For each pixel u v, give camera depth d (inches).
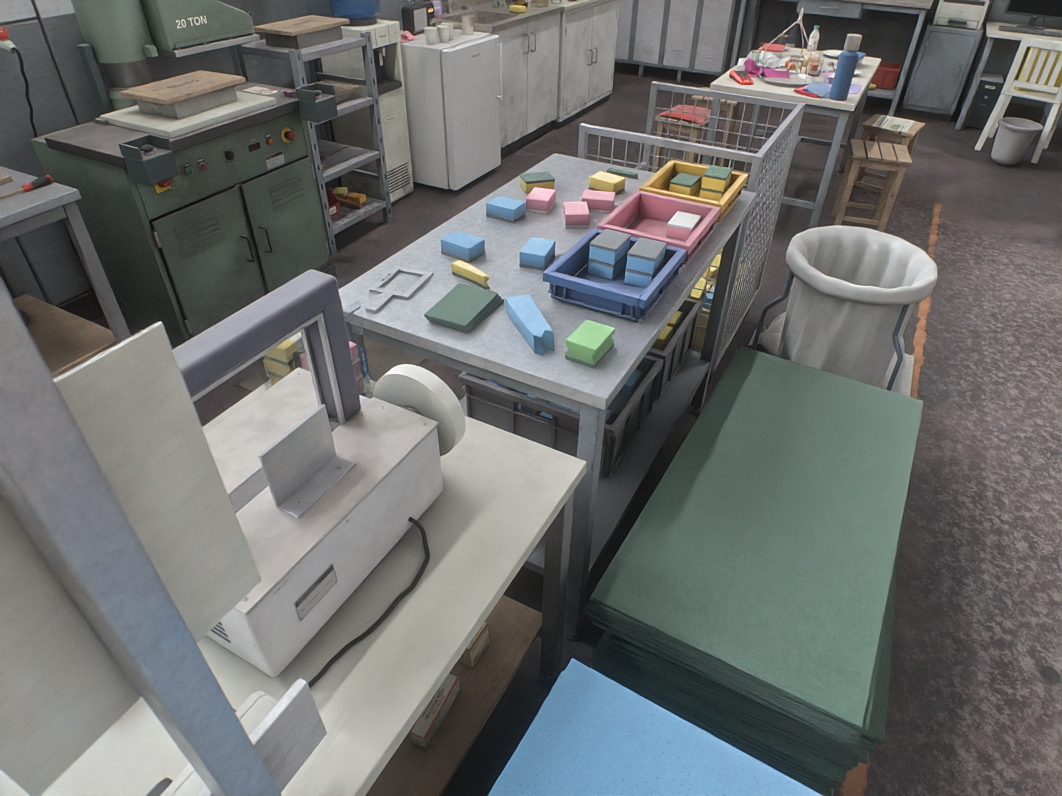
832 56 163.69
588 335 51.48
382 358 109.76
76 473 14.09
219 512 20.38
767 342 111.97
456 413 42.70
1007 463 92.22
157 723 33.19
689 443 63.70
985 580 76.61
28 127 99.11
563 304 58.57
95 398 15.64
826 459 62.19
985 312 124.75
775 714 48.42
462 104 154.58
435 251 66.33
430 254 65.80
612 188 77.69
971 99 211.83
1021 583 76.30
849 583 51.25
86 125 95.67
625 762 38.20
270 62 133.53
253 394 54.28
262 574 32.51
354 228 149.49
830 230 85.58
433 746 52.25
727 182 76.12
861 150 142.39
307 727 28.91
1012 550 80.11
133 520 17.65
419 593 39.60
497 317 56.71
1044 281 135.08
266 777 24.31
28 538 15.18
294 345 51.82
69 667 17.20
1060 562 78.71
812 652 46.63
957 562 78.64
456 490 46.24
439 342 53.65
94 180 93.19
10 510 14.47
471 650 55.96
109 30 95.08
